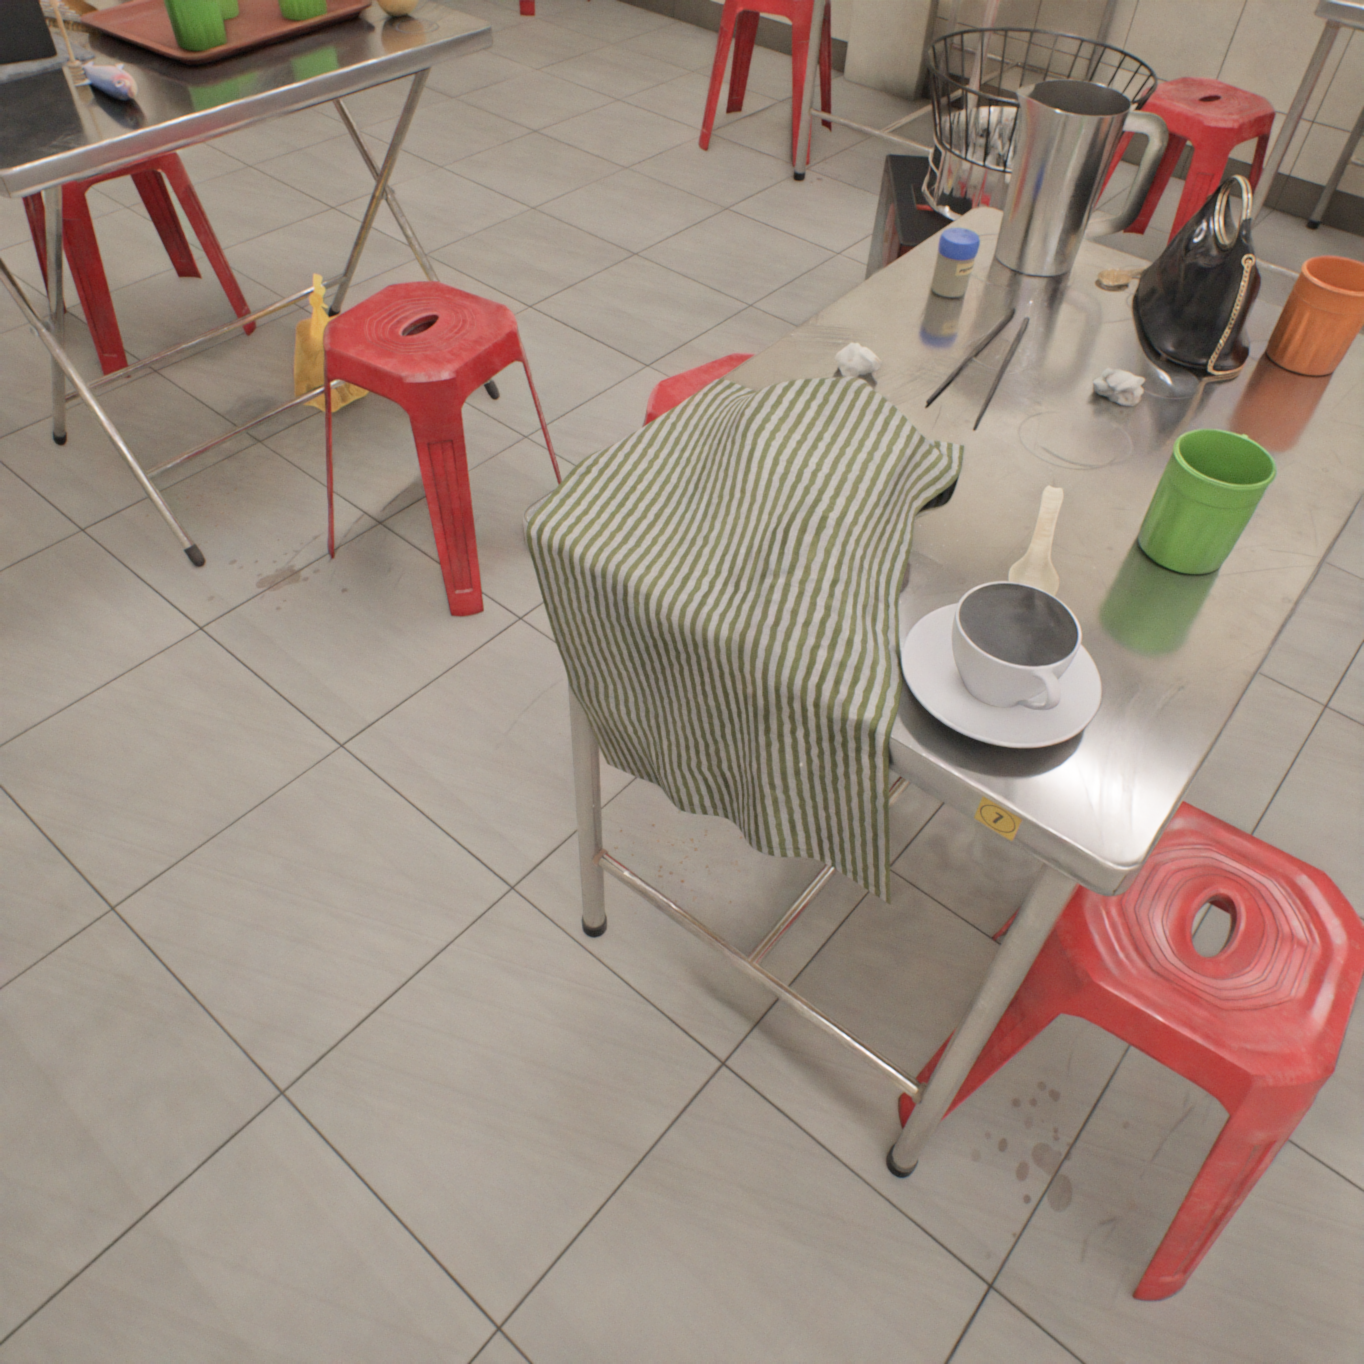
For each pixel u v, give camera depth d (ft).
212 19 5.587
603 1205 4.190
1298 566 3.160
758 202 10.364
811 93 10.126
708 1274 4.035
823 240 9.869
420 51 5.890
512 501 7.112
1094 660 2.864
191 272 8.920
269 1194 4.164
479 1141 4.330
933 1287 4.035
